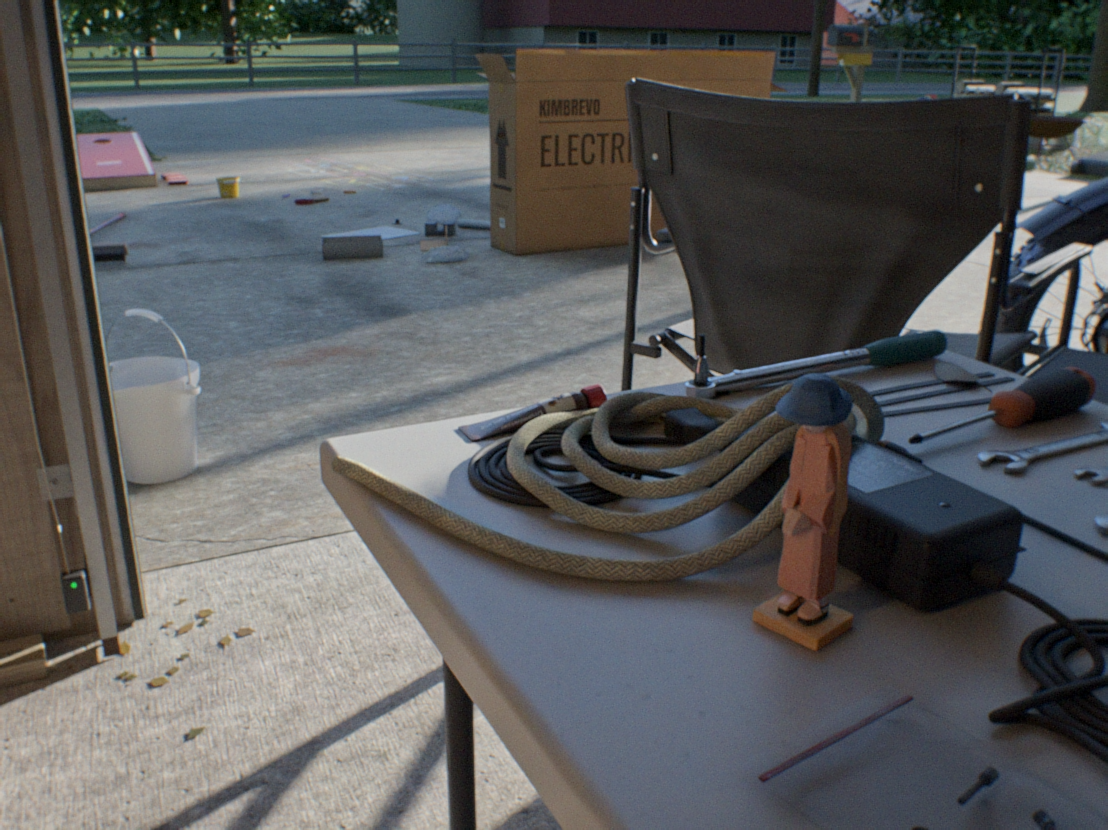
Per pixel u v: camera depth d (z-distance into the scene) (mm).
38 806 1355
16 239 1515
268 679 1645
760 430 580
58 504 1668
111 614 1672
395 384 3088
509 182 4913
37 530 1667
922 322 3841
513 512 605
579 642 474
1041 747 401
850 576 534
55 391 1610
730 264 1636
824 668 454
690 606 505
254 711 1564
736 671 452
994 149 1323
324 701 1591
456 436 722
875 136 1398
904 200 1411
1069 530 586
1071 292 1752
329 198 6846
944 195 1387
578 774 389
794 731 412
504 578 530
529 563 539
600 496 616
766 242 1575
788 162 1503
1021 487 644
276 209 6381
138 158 7673
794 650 468
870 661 459
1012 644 472
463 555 554
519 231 4946
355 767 1445
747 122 1510
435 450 697
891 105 1365
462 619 493
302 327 3705
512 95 4738
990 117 1299
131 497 2303
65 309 1579
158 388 2277
